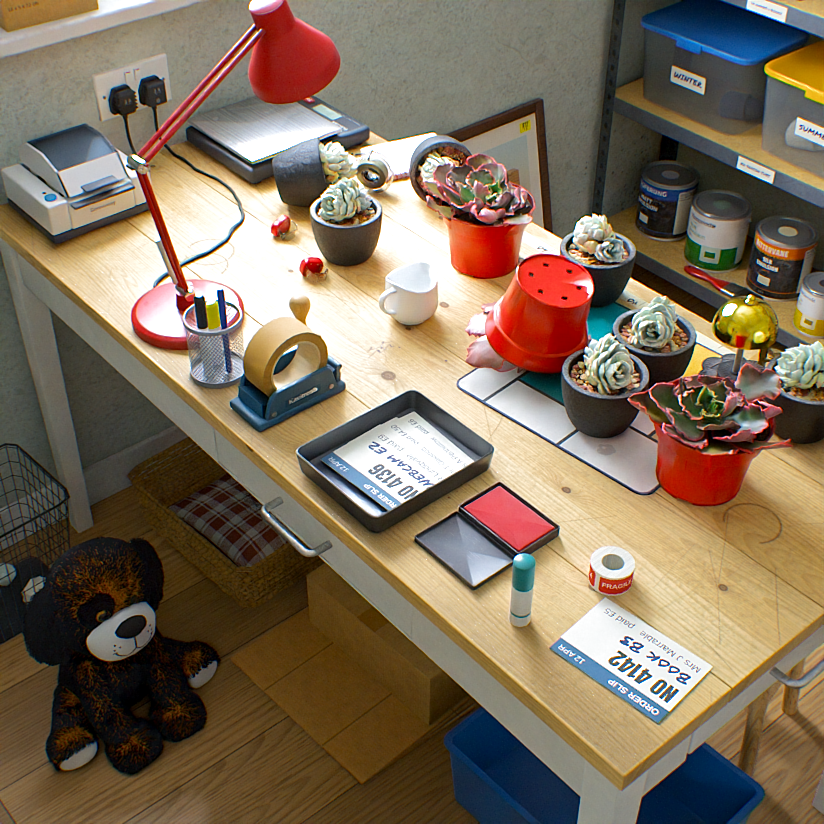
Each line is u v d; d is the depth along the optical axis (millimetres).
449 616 1428
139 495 2533
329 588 2267
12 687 2277
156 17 2194
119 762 2111
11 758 2158
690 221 3131
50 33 2046
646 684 1351
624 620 1422
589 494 1587
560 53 2948
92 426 2563
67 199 2025
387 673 2220
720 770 1980
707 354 1818
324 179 2071
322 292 1943
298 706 2221
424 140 2131
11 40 2009
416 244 2056
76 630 2026
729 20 2939
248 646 2328
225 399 1735
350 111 2602
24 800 2094
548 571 1483
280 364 1732
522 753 2166
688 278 3133
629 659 1378
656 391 1543
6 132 2114
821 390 1635
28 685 2281
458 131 2828
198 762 2153
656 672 1364
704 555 1504
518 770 2139
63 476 2488
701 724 1341
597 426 1638
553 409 1717
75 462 2481
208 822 2063
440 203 1944
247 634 2377
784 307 3031
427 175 2083
